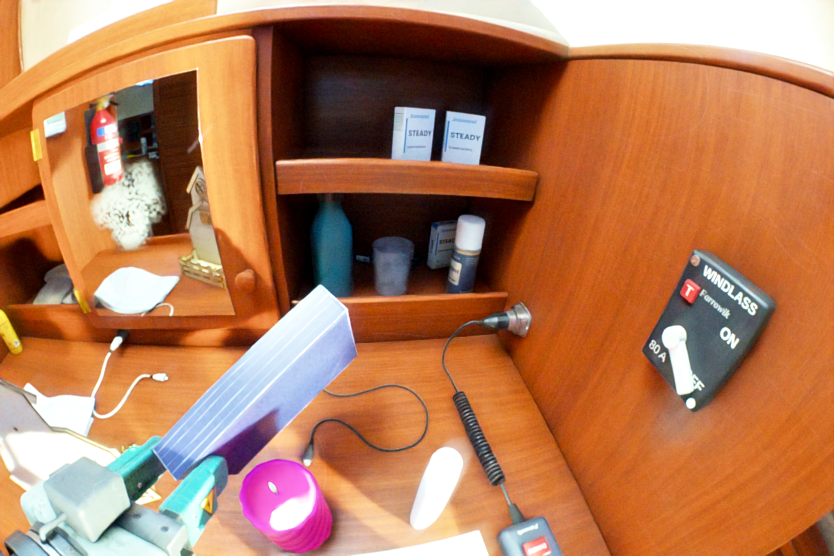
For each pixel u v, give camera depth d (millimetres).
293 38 314
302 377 233
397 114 378
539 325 426
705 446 160
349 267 494
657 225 223
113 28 164
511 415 407
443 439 370
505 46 307
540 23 286
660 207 218
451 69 519
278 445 335
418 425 386
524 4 272
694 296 165
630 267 260
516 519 265
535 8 273
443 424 390
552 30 290
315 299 221
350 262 492
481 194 406
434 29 275
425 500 221
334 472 317
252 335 463
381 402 412
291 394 236
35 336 351
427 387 442
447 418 398
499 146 515
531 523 255
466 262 492
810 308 88
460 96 552
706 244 175
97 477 76
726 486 129
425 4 285
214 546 211
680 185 193
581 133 308
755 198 126
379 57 485
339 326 232
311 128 538
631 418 249
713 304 152
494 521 278
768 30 142
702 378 157
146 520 85
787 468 82
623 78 227
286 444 338
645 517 202
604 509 260
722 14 175
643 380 240
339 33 305
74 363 344
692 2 188
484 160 582
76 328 375
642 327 245
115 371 363
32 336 348
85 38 151
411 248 710
